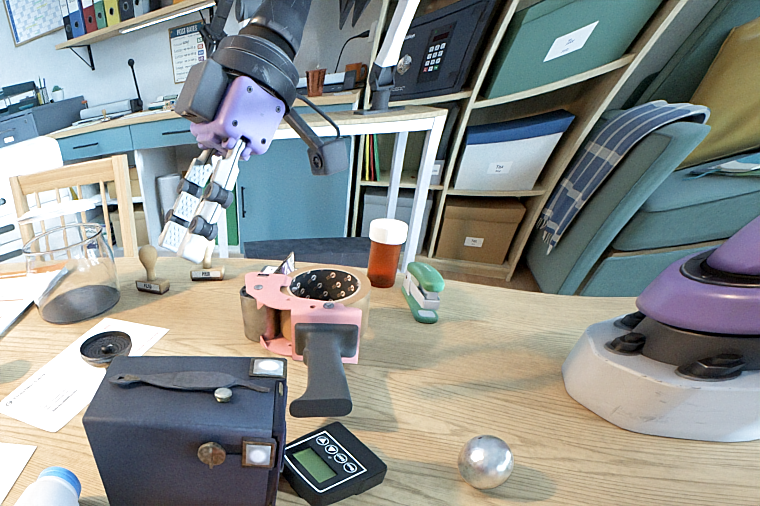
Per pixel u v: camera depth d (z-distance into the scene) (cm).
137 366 30.0
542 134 139.7
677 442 27.2
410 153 183.4
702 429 26.3
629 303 39.7
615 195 119.4
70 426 43.7
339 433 32.3
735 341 24.5
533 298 44.0
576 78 128.3
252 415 24.4
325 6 158.9
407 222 188.7
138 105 217.3
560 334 38.6
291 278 43.0
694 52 127.8
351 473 29.7
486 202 169.3
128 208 99.8
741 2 122.5
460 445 32.0
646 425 27.7
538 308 42.4
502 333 40.5
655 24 120.8
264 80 22.0
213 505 30.2
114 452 28.9
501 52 138.3
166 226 32.4
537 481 28.1
